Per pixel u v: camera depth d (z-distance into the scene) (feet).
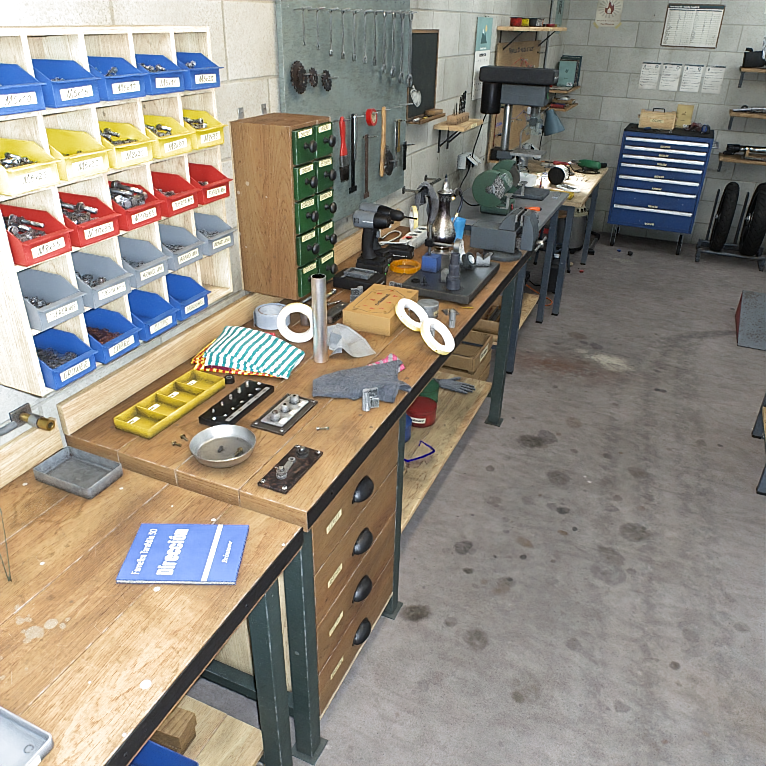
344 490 5.204
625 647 7.006
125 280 4.416
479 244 8.984
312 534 4.819
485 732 6.135
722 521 8.823
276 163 6.049
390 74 8.495
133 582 3.830
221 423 5.118
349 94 7.837
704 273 17.679
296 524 4.412
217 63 5.750
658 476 9.681
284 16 6.326
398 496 6.579
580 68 18.999
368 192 8.754
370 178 8.865
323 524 4.959
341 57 7.266
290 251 6.406
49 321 3.940
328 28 7.094
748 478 9.677
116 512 4.370
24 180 3.571
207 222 5.458
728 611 7.459
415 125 10.159
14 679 3.253
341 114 7.764
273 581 4.079
